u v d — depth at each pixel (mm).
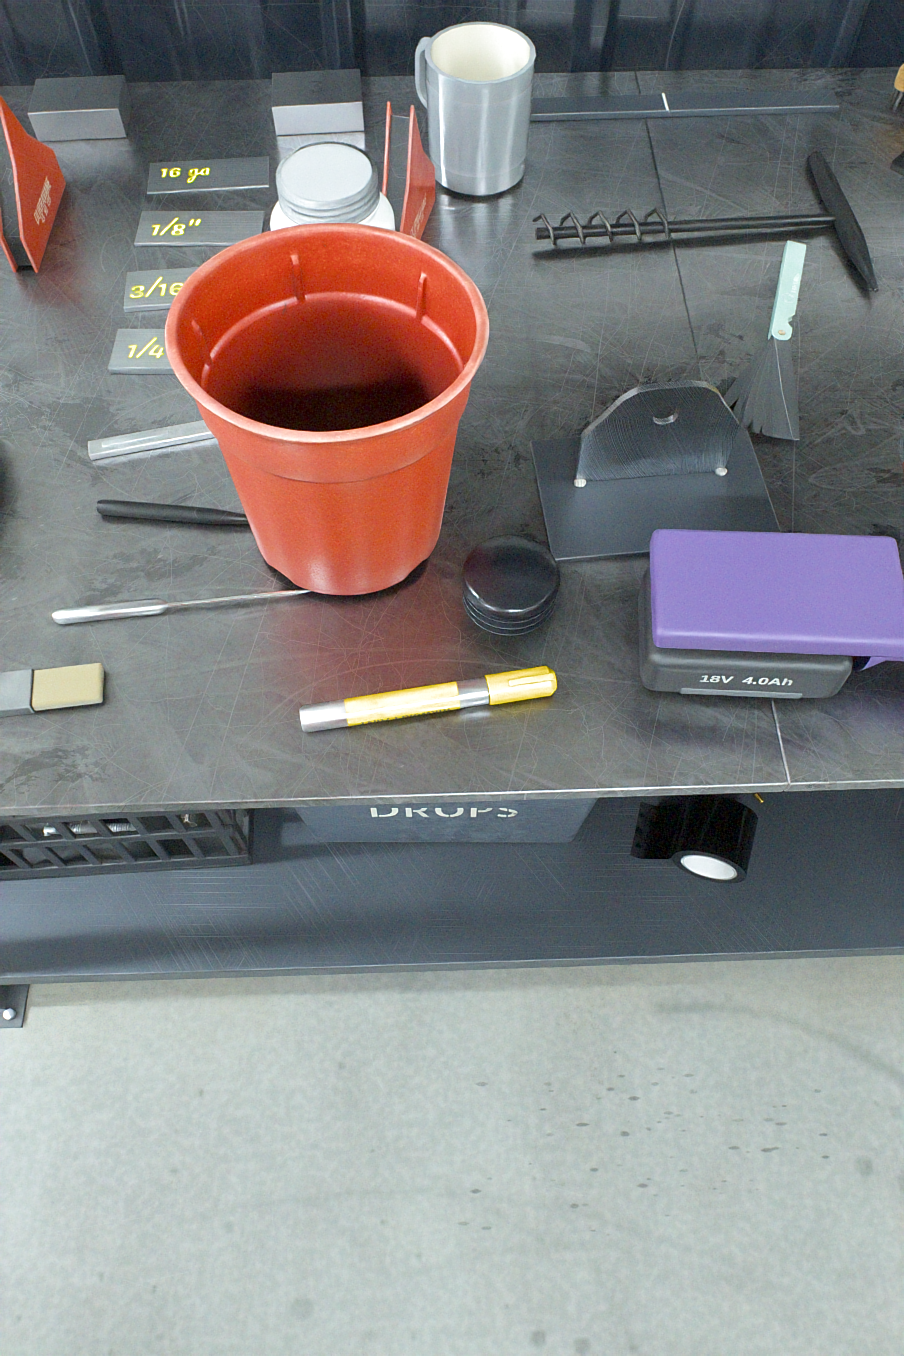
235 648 590
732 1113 1287
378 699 555
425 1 860
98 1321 1177
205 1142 1272
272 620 600
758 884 1228
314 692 575
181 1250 1213
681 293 740
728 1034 1335
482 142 751
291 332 576
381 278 555
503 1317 1178
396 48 897
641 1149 1267
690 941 1194
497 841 1246
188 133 840
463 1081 1307
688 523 629
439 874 1236
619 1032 1337
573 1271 1201
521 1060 1320
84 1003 1357
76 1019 1347
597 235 760
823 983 1367
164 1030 1340
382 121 847
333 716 552
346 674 581
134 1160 1262
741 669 540
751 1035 1334
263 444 473
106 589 611
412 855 1248
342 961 1184
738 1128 1278
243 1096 1299
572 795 550
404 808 1122
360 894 1224
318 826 1188
